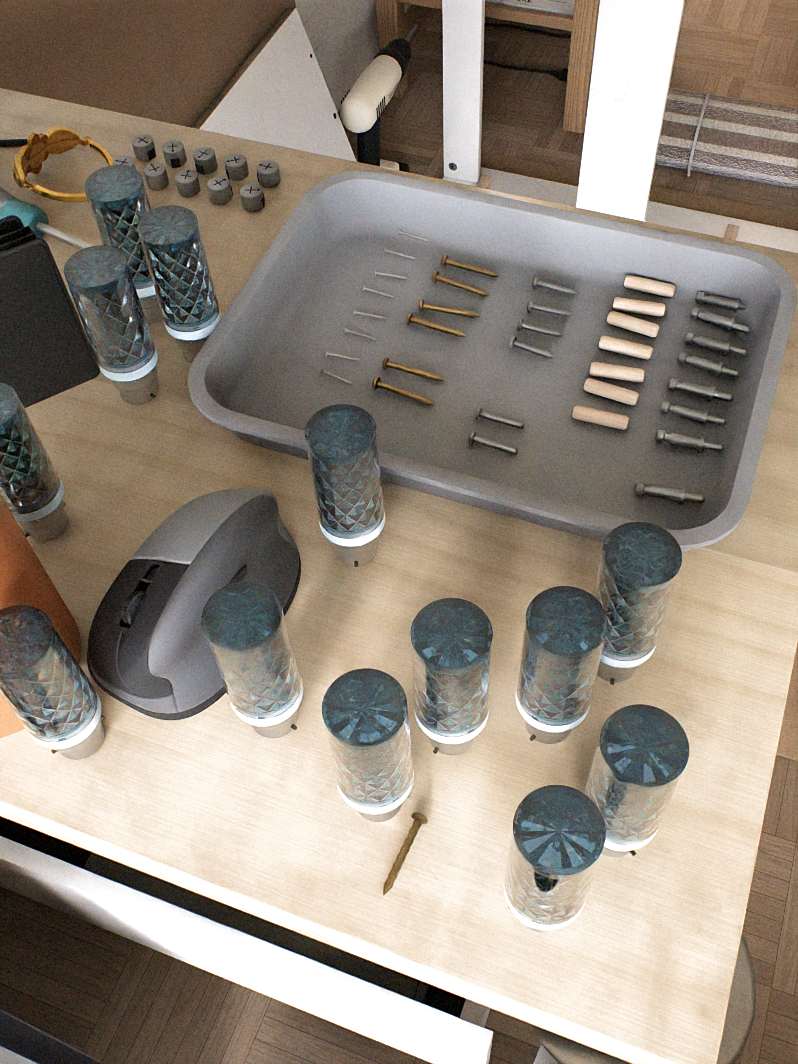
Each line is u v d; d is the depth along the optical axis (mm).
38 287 555
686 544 497
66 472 579
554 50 2075
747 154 1750
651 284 632
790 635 507
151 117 1259
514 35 2110
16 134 760
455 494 544
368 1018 840
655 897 439
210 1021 1085
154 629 456
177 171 729
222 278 665
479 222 654
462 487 520
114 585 490
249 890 446
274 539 509
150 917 823
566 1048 433
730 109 1748
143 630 459
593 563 534
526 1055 1057
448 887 444
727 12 2131
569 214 635
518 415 588
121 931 979
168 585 464
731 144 1750
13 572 434
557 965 425
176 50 1280
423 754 478
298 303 644
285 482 570
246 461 579
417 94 2006
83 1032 1083
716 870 444
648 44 1181
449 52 1636
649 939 429
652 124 1256
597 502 552
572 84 1848
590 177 1344
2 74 1041
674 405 588
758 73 2007
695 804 461
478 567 535
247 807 467
